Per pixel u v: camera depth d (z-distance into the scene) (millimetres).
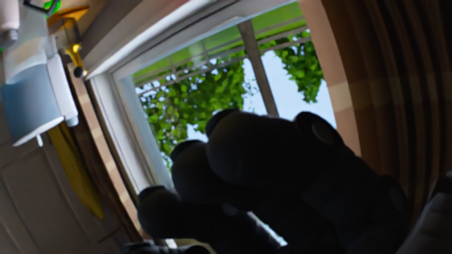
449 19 154
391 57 216
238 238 73
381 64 235
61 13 524
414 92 208
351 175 53
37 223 1469
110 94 951
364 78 255
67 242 1626
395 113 231
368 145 269
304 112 60
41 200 1537
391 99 243
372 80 238
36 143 1564
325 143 55
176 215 66
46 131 1594
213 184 60
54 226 1576
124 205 904
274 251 76
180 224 66
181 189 61
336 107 279
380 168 277
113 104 957
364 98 259
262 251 74
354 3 221
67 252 1603
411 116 232
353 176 53
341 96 277
